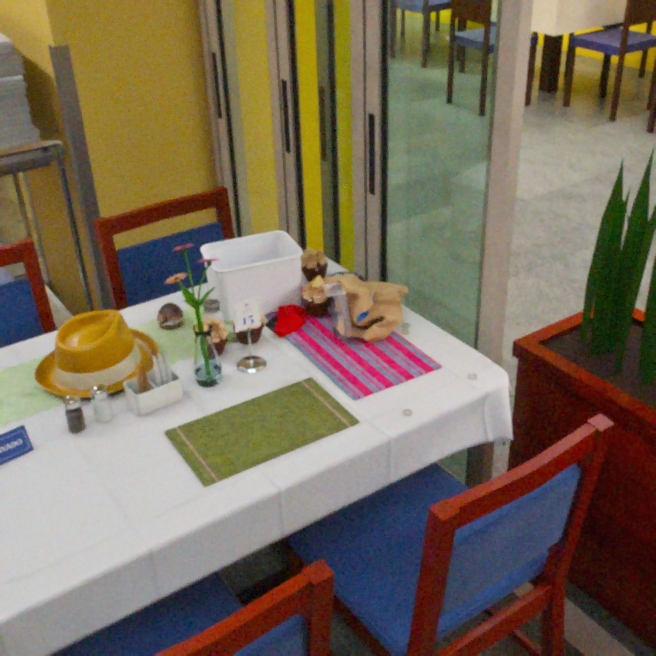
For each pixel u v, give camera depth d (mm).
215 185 3123
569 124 5738
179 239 2536
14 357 2037
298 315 2143
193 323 2147
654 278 1983
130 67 2766
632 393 2043
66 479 1654
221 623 1190
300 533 1890
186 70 2877
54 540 1516
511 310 3649
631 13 5433
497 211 1926
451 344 2021
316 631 1320
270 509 1614
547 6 5660
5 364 2013
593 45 5695
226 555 1598
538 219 4442
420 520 1912
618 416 2003
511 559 1599
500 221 1928
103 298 3051
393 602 1707
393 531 1884
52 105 2814
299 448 1712
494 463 2802
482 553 1510
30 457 1715
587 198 4657
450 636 2224
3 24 2995
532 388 2246
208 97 2945
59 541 1513
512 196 1905
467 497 1391
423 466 1830
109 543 1504
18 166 2659
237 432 1756
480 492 1401
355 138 2303
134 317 2182
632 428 1995
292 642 1314
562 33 5710
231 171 3023
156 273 2531
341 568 1793
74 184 2891
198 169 3056
